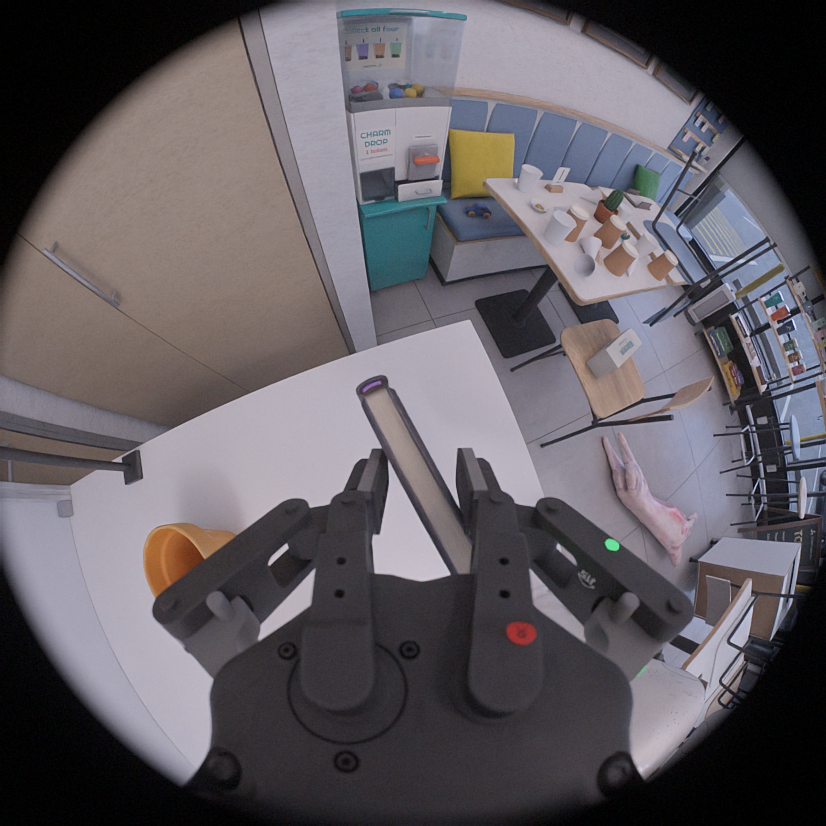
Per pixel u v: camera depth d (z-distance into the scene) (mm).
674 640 663
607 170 1028
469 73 518
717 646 390
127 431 784
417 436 110
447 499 104
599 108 626
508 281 1494
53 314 248
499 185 715
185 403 959
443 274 1347
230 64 111
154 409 862
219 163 267
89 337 384
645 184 1019
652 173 954
